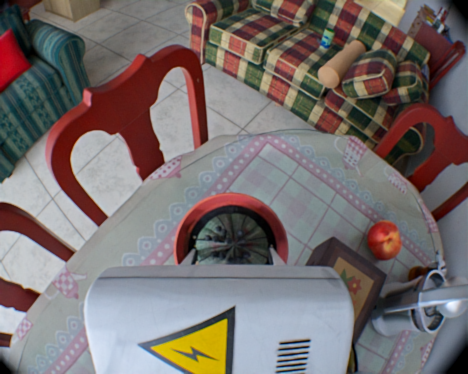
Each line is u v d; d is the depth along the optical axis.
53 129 0.348
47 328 0.376
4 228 0.304
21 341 0.340
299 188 0.602
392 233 0.484
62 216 1.233
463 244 0.590
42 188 1.288
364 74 1.110
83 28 2.146
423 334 0.440
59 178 0.385
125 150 1.474
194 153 0.620
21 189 1.260
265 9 1.588
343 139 0.692
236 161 0.618
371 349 0.429
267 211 0.274
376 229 0.500
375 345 0.434
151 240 0.508
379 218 0.589
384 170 0.660
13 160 1.219
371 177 0.646
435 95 1.591
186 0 2.542
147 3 2.462
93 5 2.264
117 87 0.399
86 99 0.370
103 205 1.300
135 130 0.504
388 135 0.629
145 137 0.542
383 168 0.663
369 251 0.544
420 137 1.073
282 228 0.260
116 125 0.445
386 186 0.639
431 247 0.563
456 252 0.609
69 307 0.412
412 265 0.534
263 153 0.636
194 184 0.578
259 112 1.724
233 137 0.646
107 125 0.426
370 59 1.155
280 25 1.585
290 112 1.762
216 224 0.251
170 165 0.590
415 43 1.256
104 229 0.499
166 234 0.518
